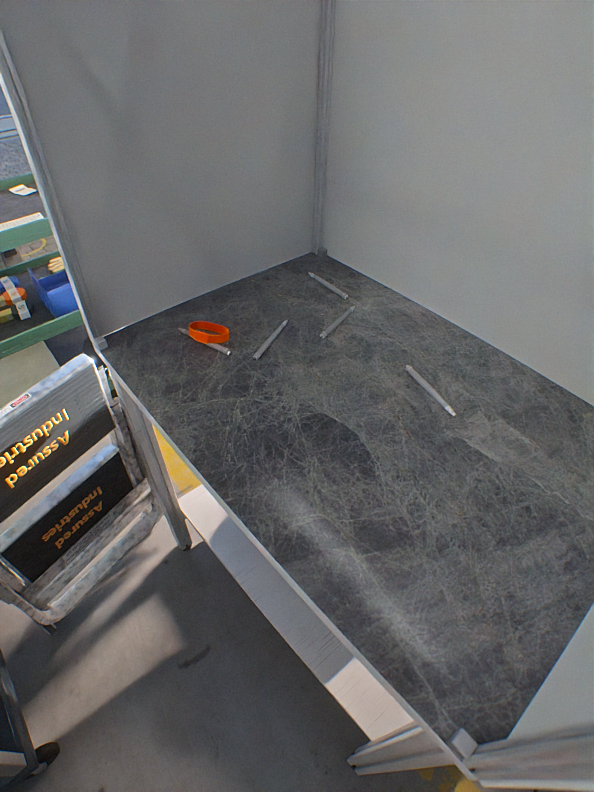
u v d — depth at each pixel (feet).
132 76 1.996
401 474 2.027
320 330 2.812
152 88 2.088
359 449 2.132
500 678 1.396
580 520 1.834
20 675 3.716
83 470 3.433
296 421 2.259
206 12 2.031
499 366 2.585
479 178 2.260
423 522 1.847
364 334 2.788
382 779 3.220
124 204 2.362
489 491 1.954
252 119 2.552
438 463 2.071
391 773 3.247
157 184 2.419
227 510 1.948
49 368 5.390
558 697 1.168
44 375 5.319
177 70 2.111
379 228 2.995
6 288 5.178
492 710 1.328
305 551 1.757
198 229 2.779
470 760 1.174
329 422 2.256
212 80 2.255
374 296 3.113
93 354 5.663
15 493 2.730
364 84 2.499
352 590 1.640
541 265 2.226
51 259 5.772
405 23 2.129
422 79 2.215
